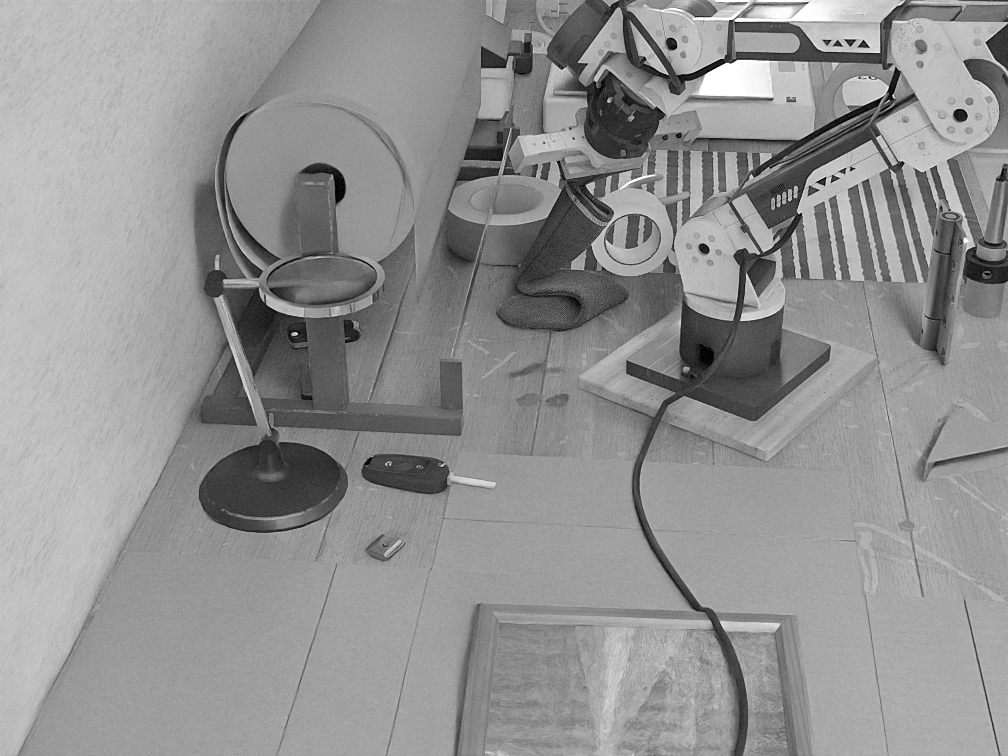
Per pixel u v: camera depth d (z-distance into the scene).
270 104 1.333
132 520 1.339
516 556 1.279
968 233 1.779
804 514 1.323
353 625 1.208
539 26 3.266
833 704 1.128
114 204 1.260
